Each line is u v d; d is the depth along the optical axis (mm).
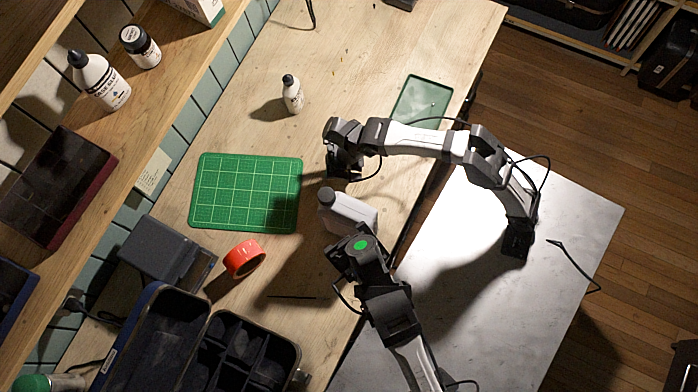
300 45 1602
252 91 1568
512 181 1209
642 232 2216
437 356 1371
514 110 2419
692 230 2204
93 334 1390
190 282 1341
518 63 2488
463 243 1452
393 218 1425
